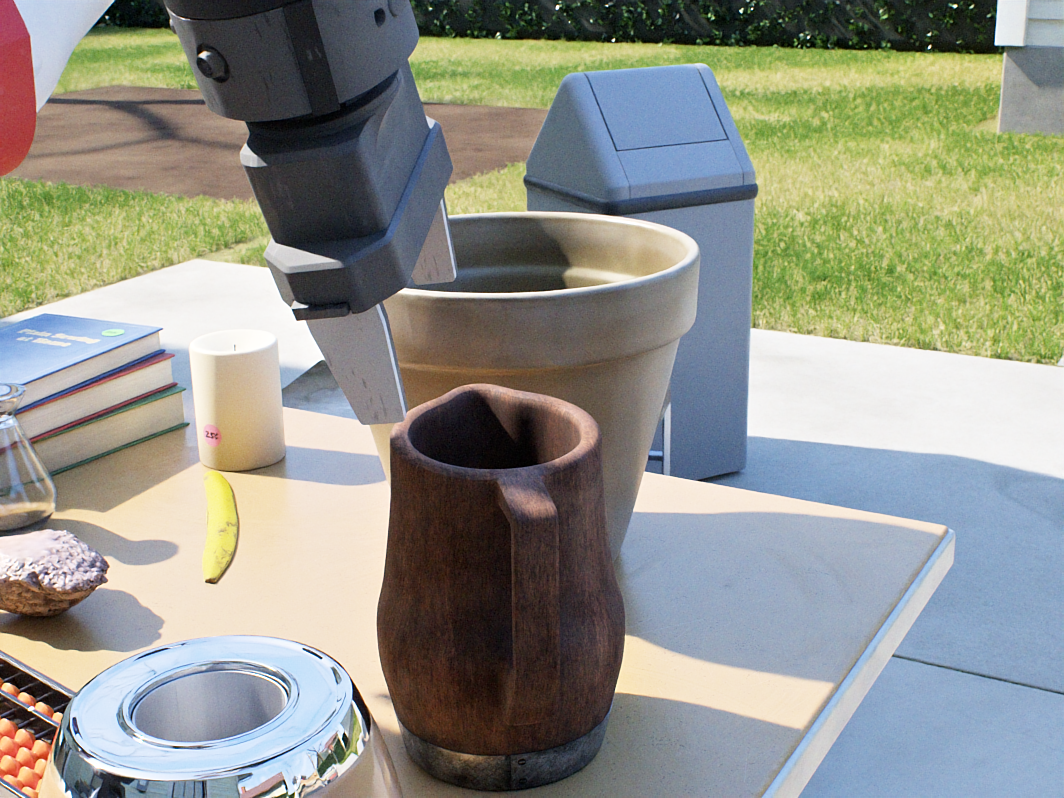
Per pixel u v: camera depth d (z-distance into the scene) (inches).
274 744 20.20
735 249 118.21
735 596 37.78
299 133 22.20
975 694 90.25
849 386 147.51
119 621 37.03
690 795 29.41
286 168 22.14
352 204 22.37
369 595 38.19
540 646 26.99
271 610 37.46
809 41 471.58
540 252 42.59
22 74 14.77
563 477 27.99
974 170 258.74
